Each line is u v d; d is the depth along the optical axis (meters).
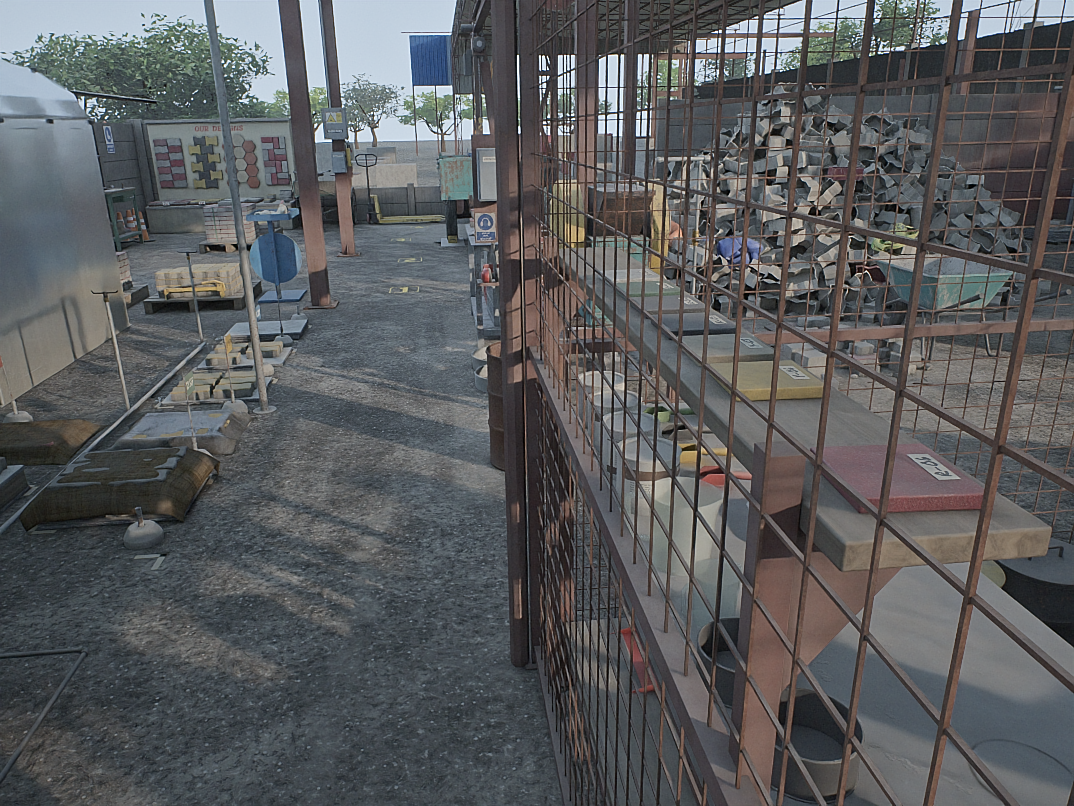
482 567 2.962
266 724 2.196
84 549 3.150
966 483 0.600
